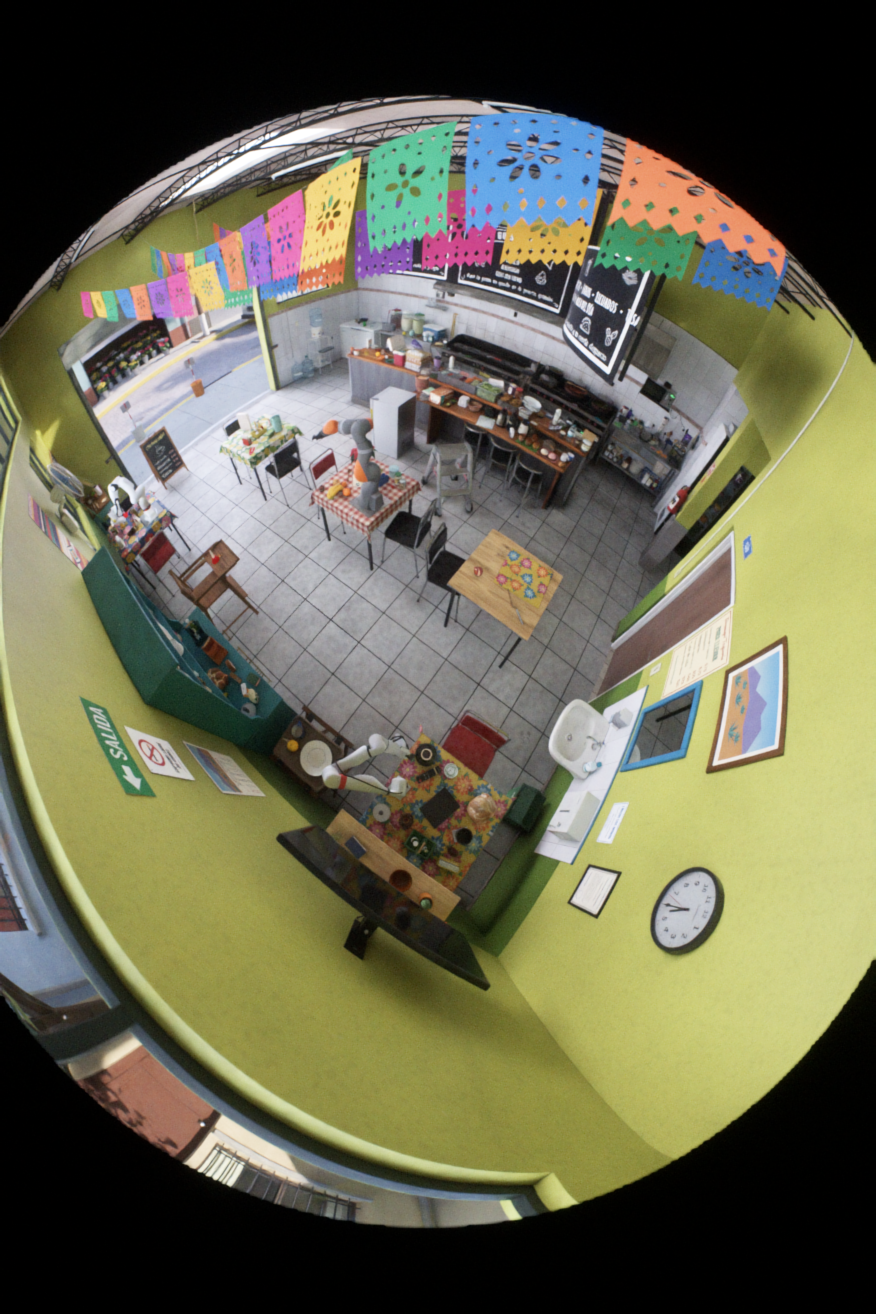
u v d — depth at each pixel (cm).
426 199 32.1
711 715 122.2
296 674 318.1
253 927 55.6
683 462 386.0
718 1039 26.3
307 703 309.1
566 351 393.0
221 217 150.6
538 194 21.8
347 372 551.5
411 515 341.0
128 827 47.1
